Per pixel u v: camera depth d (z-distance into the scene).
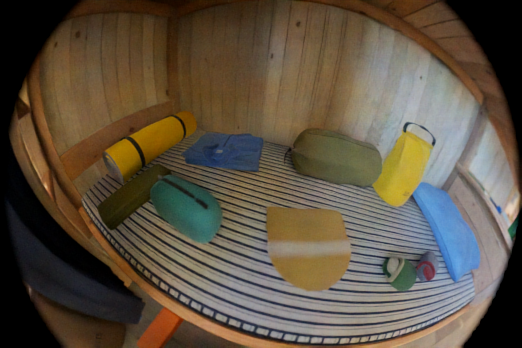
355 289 0.252
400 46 0.300
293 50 0.522
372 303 0.216
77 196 0.319
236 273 0.280
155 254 0.275
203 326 0.207
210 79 0.718
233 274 0.278
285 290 0.259
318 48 0.481
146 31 0.365
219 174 0.539
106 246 0.277
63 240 0.086
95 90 0.303
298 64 0.561
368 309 0.206
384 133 0.611
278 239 0.329
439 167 0.535
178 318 0.403
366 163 0.443
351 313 0.208
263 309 0.225
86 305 0.059
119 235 0.281
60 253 0.059
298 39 0.478
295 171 0.604
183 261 0.280
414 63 0.314
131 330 0.288
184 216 0.263
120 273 0.275
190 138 0.763
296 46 0.505
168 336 0.325
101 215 0.262
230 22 0.474
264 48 0.547
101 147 0.419
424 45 0.198
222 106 0.814
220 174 0.540
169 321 0.379
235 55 0.600
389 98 0.495
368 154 0.446
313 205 0.467
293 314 0.218
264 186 0.516
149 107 0.627
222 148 0.581
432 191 0.422
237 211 0.417
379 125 0.599
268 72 0.631
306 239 0.336
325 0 0.276
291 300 0.242
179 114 0.682
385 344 0.138
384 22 0.241
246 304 0.230
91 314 0.060
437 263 0.198
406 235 0.372
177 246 0.305
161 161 0.569
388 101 0.507
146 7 0.228
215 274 0.272
